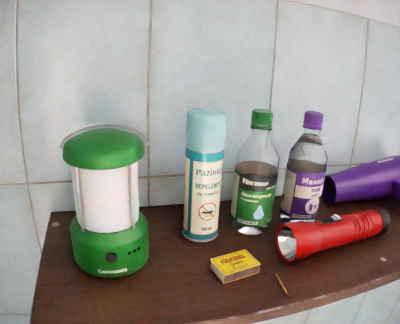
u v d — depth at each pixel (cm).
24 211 52.3
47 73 45.5
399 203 60.6
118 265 38.6
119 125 42.7
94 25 44.6
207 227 47.3
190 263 43.4
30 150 49.0
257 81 53.9
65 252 43.4
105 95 49.0
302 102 57.3
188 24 47.9
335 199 56.9
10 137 47.3
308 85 56.3
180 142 54.7
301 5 50.5
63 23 43.3
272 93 55.3
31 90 45.7
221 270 40.1
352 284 39.0
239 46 51.0
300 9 50.7
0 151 47.6
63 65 45.7
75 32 44.3
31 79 45.1
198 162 43.7
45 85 46.0
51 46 44.1
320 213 56.7
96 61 46.7
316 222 44.9
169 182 56.8
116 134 36.9
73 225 39.6
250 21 49.8
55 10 42.2
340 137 62.0
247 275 41.1
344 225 44.9
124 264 38.9
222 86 52.8
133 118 51.4
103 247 37.3
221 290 38.6
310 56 54.4
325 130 60.6
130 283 39.0
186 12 47.1
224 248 46.8
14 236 53.4
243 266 40.9
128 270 39.6
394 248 46.1
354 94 59.3
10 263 55.1
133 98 50.2
